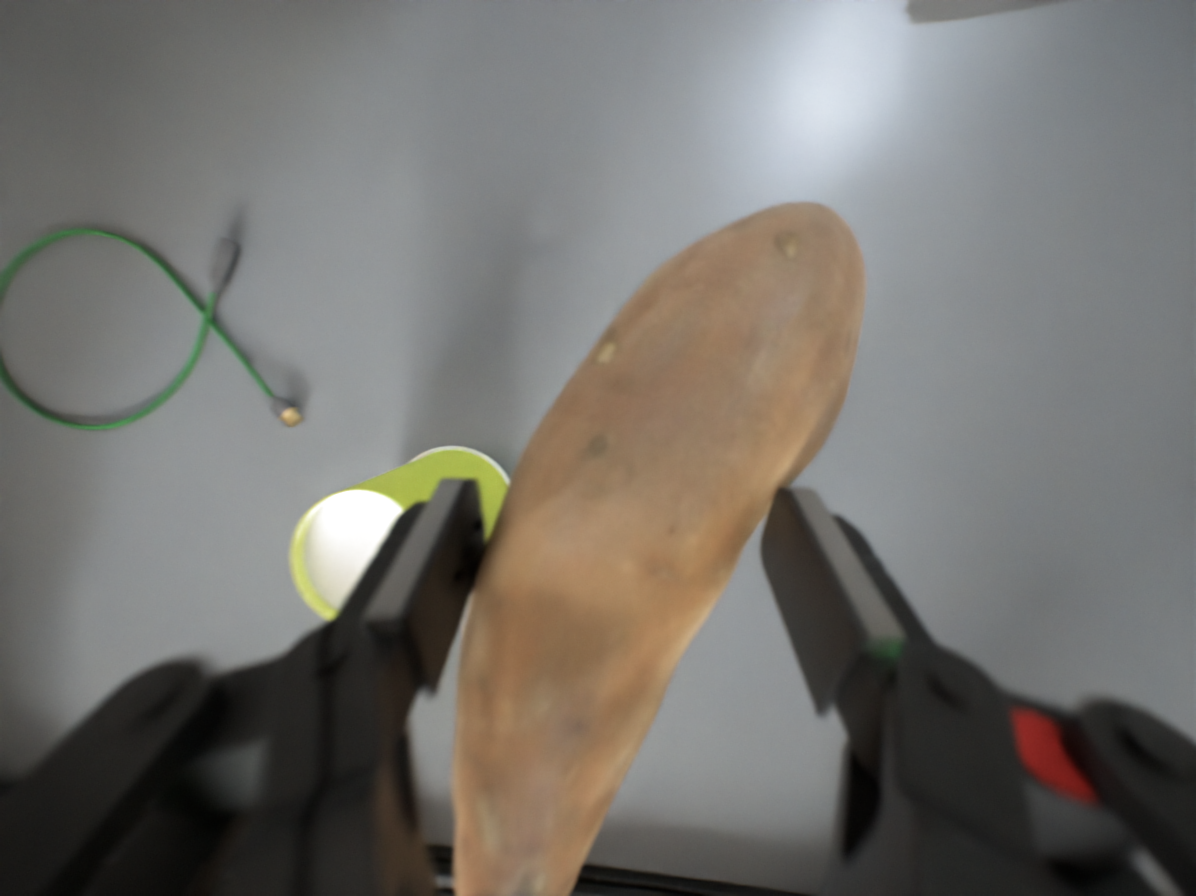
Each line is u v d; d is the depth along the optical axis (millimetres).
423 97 301
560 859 85
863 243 289
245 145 307
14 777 321
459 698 92
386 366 305
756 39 291
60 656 318
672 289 91
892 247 289
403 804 61
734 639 296
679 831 299
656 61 294
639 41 294
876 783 63
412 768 65
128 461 314
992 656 289
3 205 316
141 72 310
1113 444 284
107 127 312
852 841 58
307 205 306
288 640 310
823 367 86
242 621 312
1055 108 283
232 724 56
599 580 79
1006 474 287
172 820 60
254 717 57
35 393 316
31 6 313
